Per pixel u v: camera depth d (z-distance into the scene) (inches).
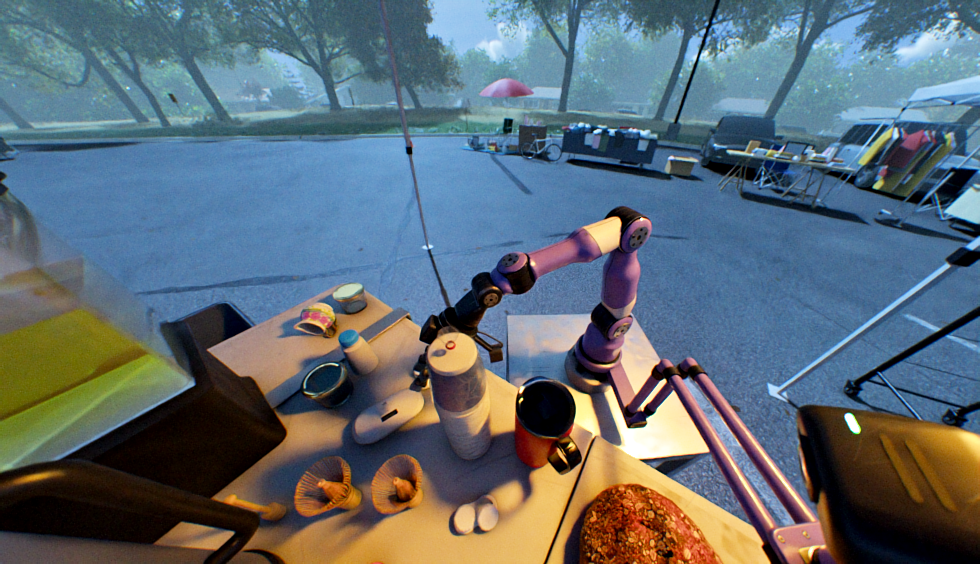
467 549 12.70
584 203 154.68
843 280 92.85
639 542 11.22
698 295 80.49
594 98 1574.95
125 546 6.83
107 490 5.48
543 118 672.42
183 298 69.66
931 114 1102.00
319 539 12.62
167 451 11.53
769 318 72.17
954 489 3.60
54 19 450.10
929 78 1219.83
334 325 24.91
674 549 11.08
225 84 1824.64
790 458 41.10
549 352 28.29
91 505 9.85
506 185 182.43
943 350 63.20
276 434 16.13
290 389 19.37
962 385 53.88
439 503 14.29
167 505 6.59
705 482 38.29
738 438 10.36
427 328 14.02
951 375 56.24
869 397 50.98
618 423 21.87
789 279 91.53
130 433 9.96
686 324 68.93
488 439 16.16
